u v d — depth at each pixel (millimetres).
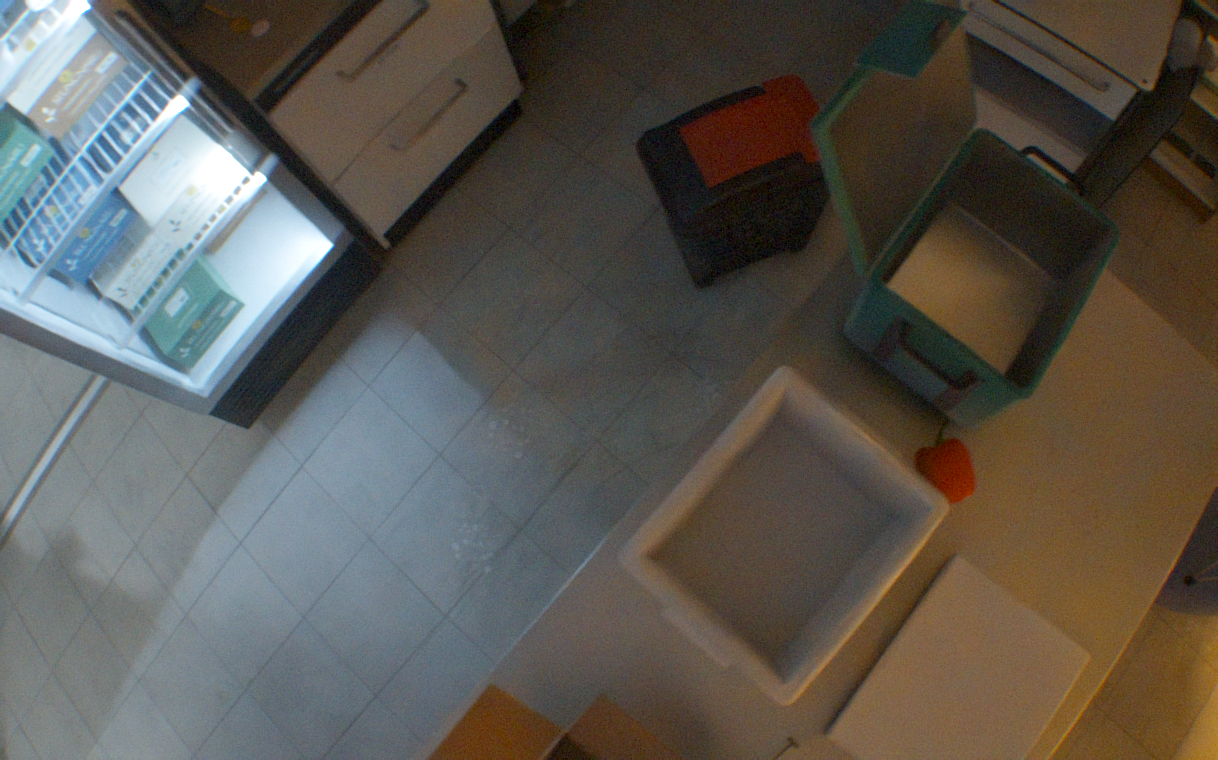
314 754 1830
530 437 1966
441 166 1993
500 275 2087
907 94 748
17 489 2151
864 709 896
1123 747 1573
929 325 839
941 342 843
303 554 1966
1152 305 1835
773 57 2158
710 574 975
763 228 1784
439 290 2099
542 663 996
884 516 964
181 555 2011
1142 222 1895
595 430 1950
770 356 1058
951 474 920
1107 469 956
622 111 2170
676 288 2015
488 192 2156
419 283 2113
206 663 1924
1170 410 961
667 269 2031
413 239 2150
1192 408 956
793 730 934
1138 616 900
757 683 789
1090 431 973
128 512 2068
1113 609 909
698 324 1983
